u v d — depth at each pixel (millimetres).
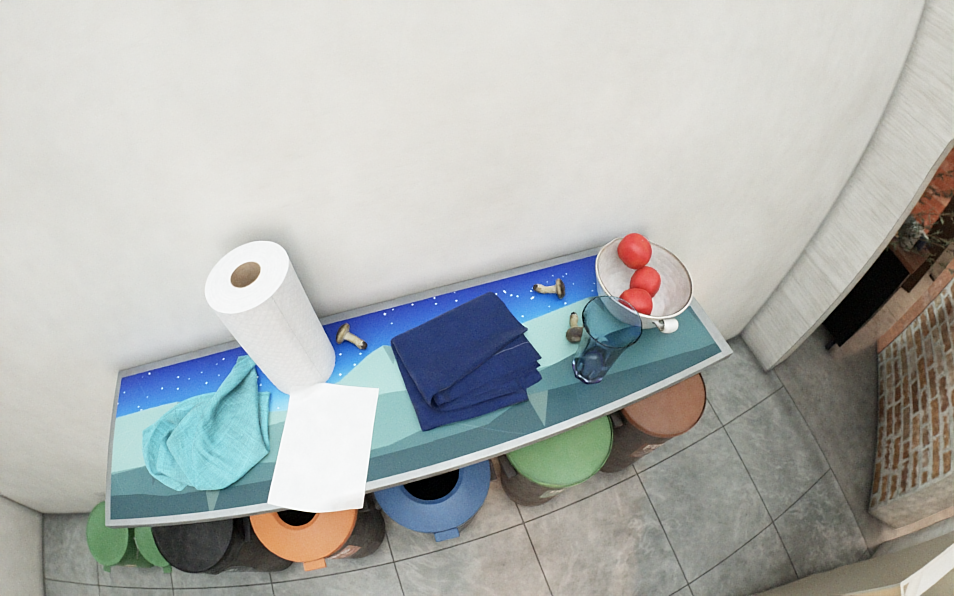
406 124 486
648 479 1417
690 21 460
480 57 443
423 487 1431
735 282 1263
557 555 1252
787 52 535
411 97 459
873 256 1012
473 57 441
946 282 1116
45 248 376
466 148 543
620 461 1292
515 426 576
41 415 611
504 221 677
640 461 1469
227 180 450
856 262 1074
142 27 267
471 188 601
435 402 587
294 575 1180
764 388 1632
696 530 1254
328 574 1197
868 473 1236
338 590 1159
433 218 622
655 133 621
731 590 1064
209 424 526
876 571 562
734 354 1768
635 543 1255
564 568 1218
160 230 457
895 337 1523
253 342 477
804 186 936
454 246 684
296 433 563
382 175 533
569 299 726
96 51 256
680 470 1427
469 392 600
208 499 482
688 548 1212
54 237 375
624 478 1429
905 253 1149
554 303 721
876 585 443
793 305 1450
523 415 587
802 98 643
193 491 487
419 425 578
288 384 573
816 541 1103
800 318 1418
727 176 776
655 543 1245
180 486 487
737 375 1691
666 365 632
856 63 587
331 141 468
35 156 288
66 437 710
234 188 463
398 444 559
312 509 496
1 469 704
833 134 783
